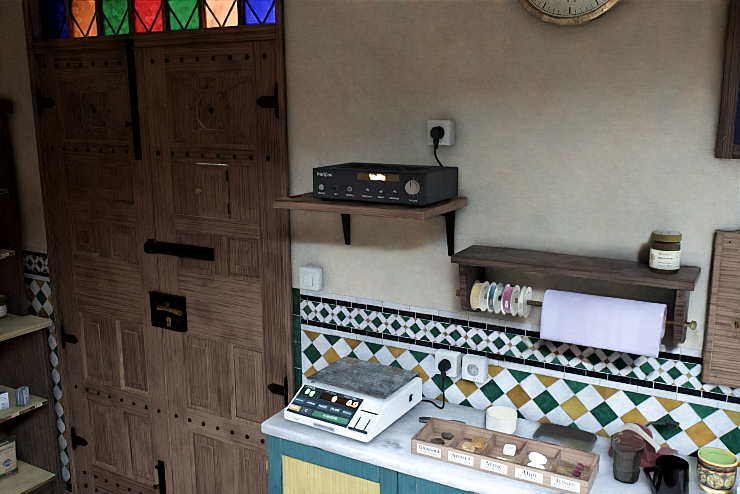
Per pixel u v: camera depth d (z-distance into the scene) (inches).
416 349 87.81
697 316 70.62
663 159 69.53
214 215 100.56
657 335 66.99
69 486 131.15
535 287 78.59
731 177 66.82
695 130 67.63
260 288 98.81
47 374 125.03
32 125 117.36
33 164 119.12
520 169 76.99
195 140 100.49
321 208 76.77
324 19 85.82
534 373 80.55
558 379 79.21
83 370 122.60
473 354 83.77
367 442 76.63
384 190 73.77
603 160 72.42
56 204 117.93
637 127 70.20
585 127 72.72
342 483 77.66
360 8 83.12
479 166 79.29
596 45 70.71
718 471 65.15
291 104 90.52
